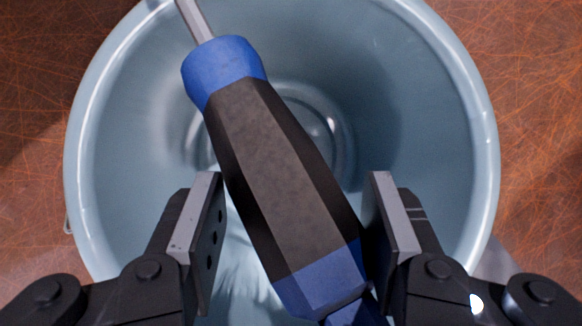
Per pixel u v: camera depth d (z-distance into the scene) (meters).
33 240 0.503
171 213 0.104
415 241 0.089
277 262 0.108
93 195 0.246
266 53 0.401
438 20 0.248
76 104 0.237
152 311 0.071
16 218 0.500
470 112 0.255
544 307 0.071
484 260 0.541
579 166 0.544
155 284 0.077
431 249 0.092
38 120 0.495
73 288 0.075
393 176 0.391
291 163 0.111
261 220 0.109
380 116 0.402
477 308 0.077
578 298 0.554
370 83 0.376
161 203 0.350
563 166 0.542
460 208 0.272
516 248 0.544
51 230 0.504
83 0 0.491
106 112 0.249
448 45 0.249
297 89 0.512
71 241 0.506
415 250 0.086
